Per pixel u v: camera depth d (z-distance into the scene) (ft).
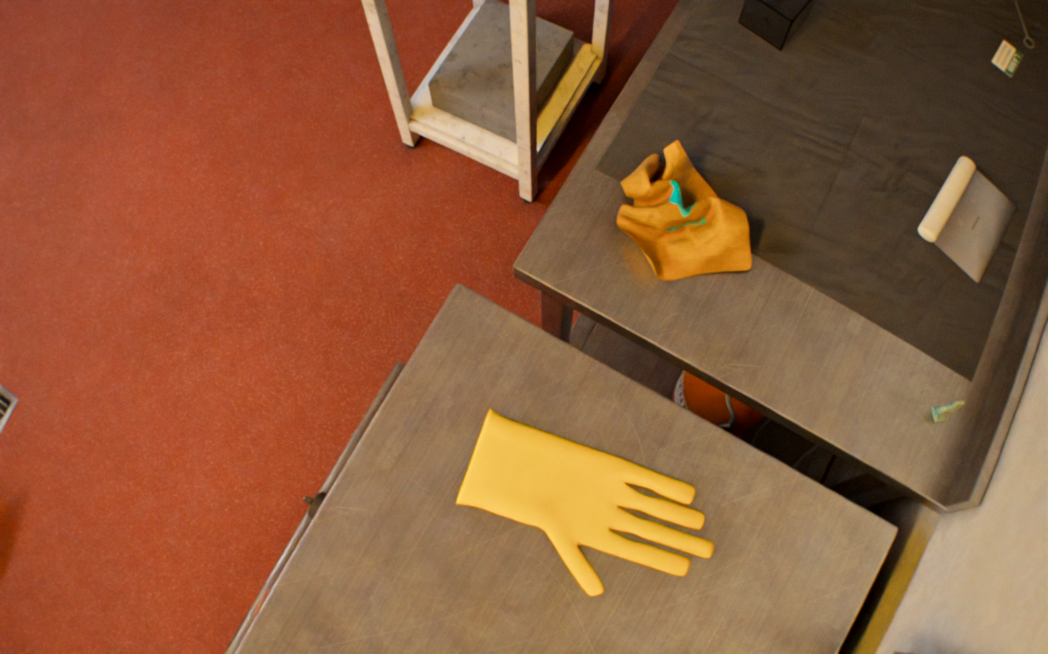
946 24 4.048
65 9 7.643
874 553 3.374
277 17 7.503
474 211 6.962
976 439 3.405
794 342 3.611
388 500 3.458
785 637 3.294
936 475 3.453
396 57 5.875
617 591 3.357
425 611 3.342
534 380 3.580
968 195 3.753
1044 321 3.354
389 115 7.201
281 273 6.845
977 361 3.577
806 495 3.444
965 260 3.684
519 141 6.011
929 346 3.598
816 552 3.382
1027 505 2.746
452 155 7.094
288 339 6.703
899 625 3.317
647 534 3.372
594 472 3.434
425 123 6.635
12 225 7.010
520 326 3.640
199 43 7.453
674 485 3.416
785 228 3.742
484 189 7.011
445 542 3.413
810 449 5.730
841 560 3.371
